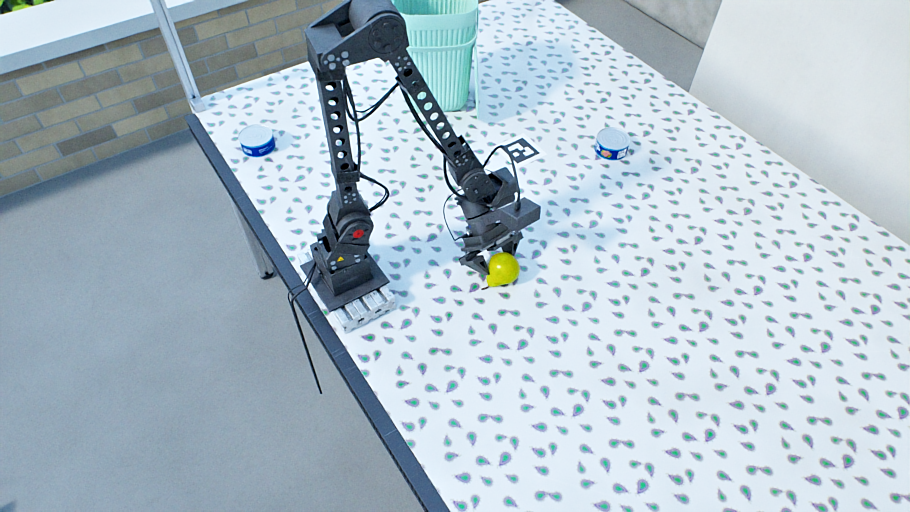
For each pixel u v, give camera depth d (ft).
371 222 3.825
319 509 5.845
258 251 7.157
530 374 3.947
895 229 5.057
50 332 7.004
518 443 3.661
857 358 4.057
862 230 4.763
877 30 4.516
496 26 6.476
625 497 3.475
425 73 5.170
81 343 6.921
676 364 4.008
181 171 8.660
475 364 3.985
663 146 5.335
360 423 6.385
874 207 5.121
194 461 6.112
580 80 5.910
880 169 4.943
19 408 6.429
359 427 6.358
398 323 4.171
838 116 5.034
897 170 4.837
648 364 4.005
